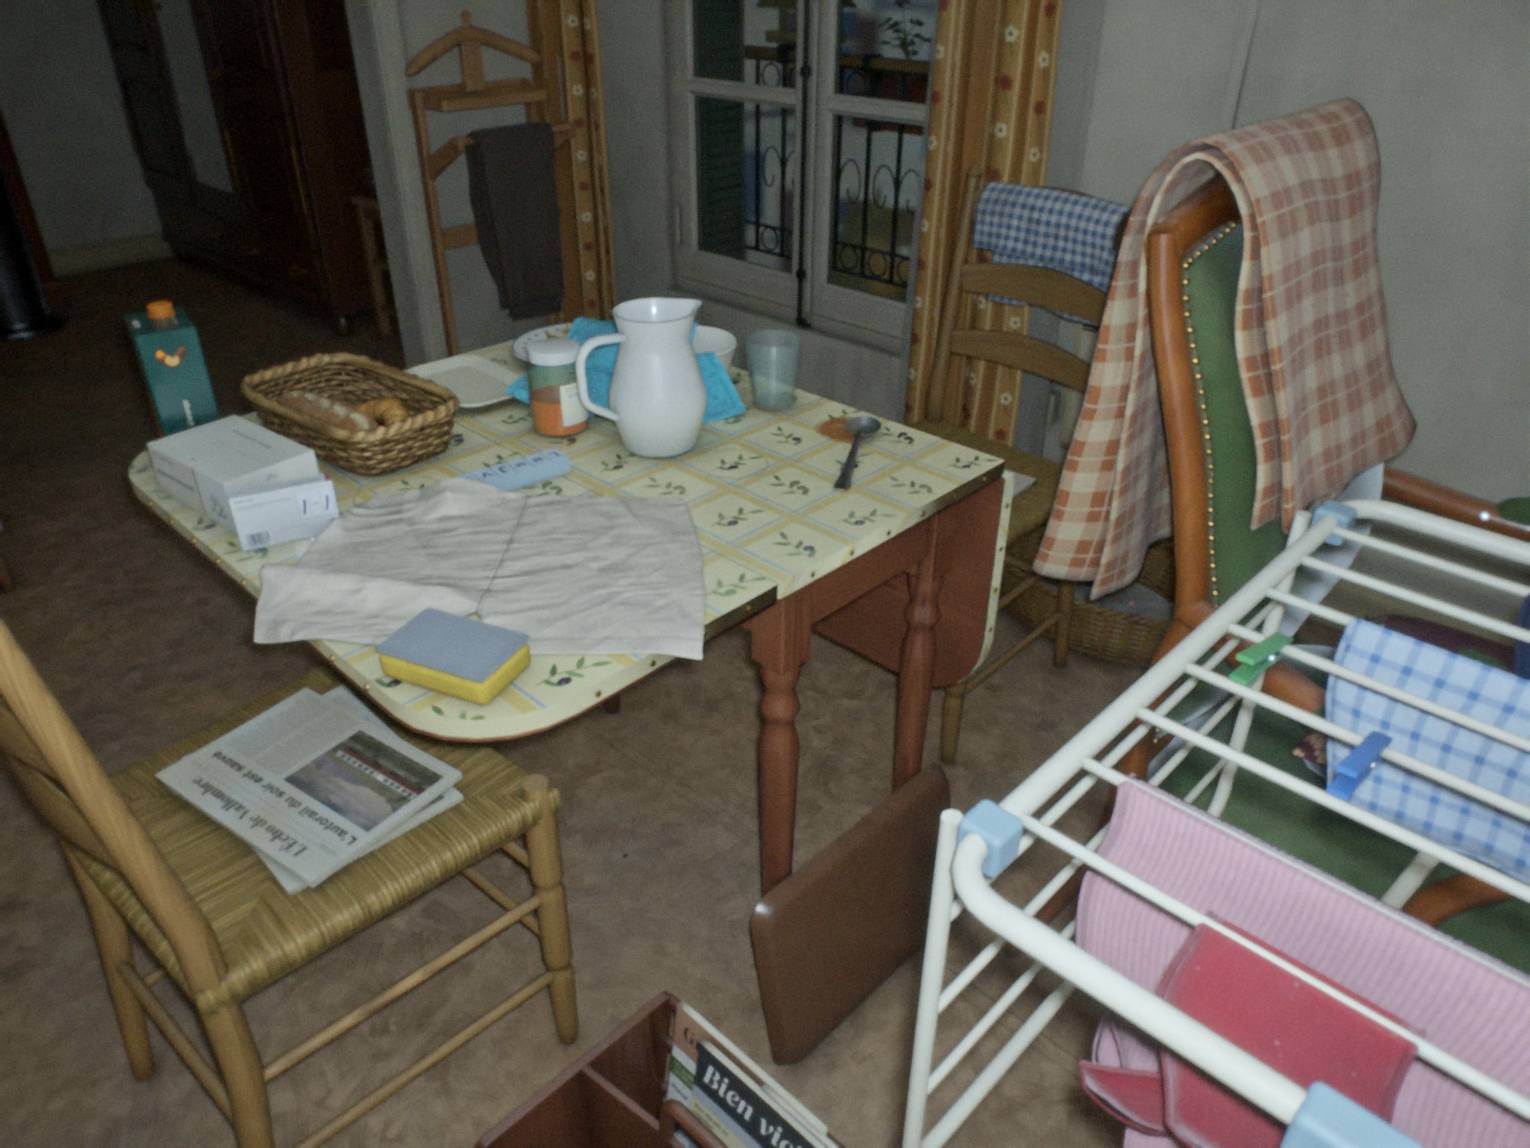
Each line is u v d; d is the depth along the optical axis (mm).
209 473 1140
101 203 4748
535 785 1239
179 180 4469
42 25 4378
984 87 2214
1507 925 1106
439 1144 1343
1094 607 2172
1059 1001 787
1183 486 1120
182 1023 1492
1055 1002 785
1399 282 2033
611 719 2070
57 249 4691
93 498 2875
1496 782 638
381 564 1090
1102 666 2222
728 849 1777
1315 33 1983
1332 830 1215
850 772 1941
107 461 3076
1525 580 2066
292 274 3976
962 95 2240
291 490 1111
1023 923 461
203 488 1157
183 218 4652
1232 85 2111
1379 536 2226
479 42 2998
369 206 3719
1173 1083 494
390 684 921
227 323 4164
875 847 1449
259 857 1160
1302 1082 451
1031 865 1747
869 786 1909
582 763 1960
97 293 4508
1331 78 1991
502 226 3007
